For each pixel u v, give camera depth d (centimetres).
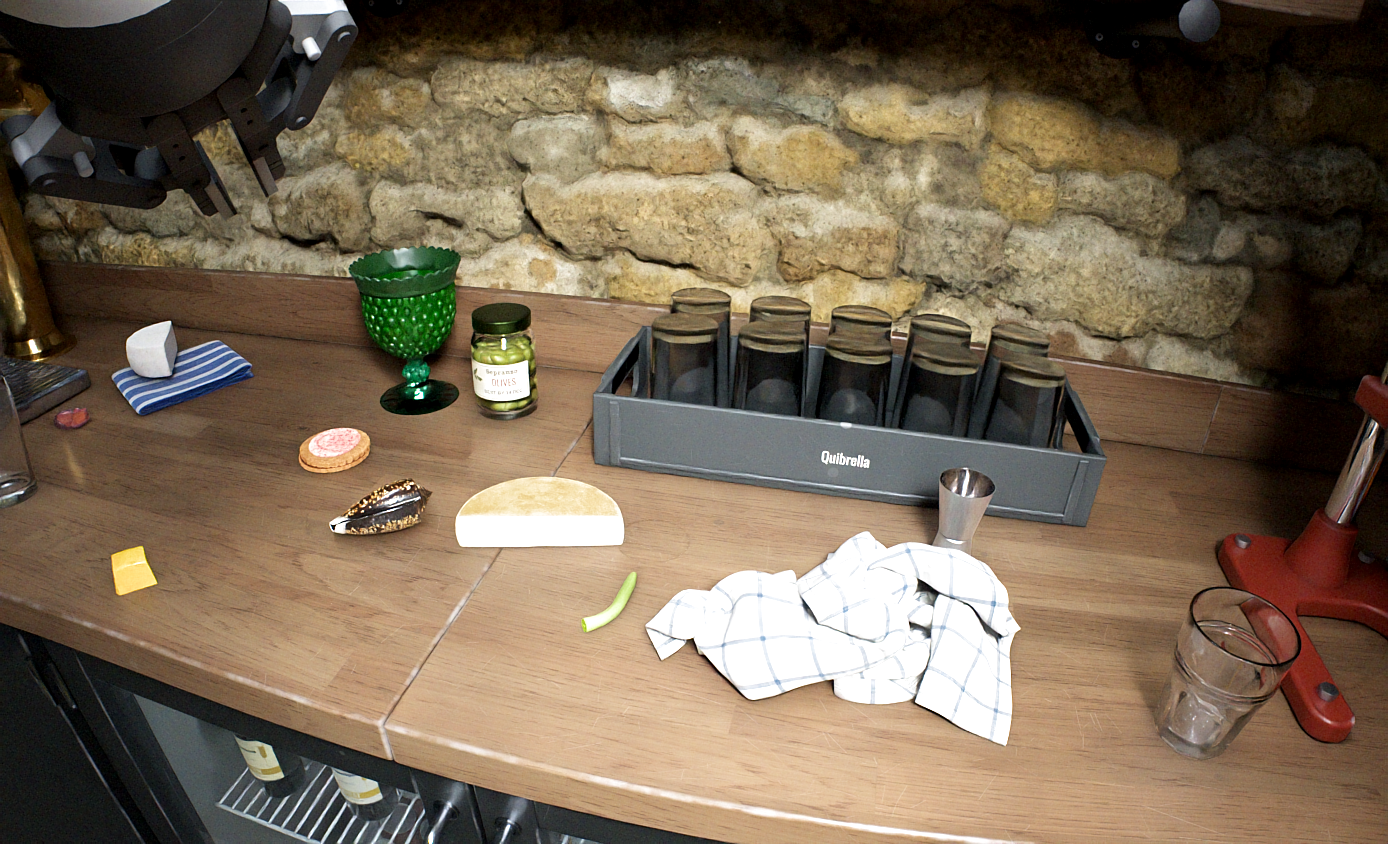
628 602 61.4
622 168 92.1
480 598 60.7
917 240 87.7
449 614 58.8
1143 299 85.0
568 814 51.0
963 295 90.7
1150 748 49.1
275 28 23.2
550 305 94.6
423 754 49.2
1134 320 85.8
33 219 109.8
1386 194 73.7
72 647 55.3
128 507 67.1
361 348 102.0
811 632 52.0
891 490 74.6
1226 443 85.7
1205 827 43.0
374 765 53.4
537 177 92.6
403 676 52.8
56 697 62.5
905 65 80.5
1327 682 49.9
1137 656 57.2
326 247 104.1
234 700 52.0
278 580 60.3
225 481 72.3
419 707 50.4
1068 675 55.6
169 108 20.0
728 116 87.5
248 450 77.8
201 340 103.3
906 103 81.7
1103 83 75.8
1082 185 80.6
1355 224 75.3
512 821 52.7
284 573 61.2
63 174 22.2
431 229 101.6
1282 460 85.0
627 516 71.6
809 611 53.7
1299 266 80.0
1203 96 73.3
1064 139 78.7
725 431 74.8
